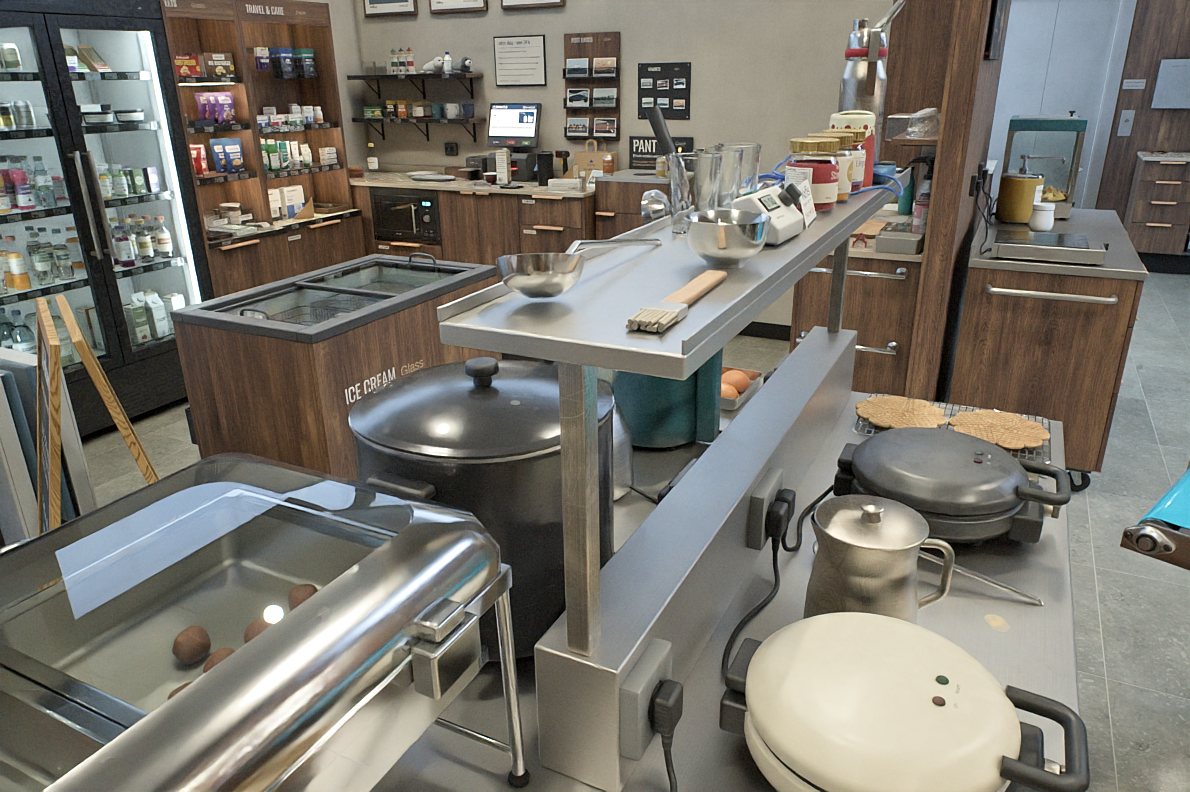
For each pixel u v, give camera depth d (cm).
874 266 322.9
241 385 266.0
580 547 73.3
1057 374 306.3
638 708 76.0
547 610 96.9
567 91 522.3
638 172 502.4
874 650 83.7
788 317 506.4
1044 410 312.4
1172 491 165.2
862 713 75.7
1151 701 216.6
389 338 275.3
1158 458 350.4
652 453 153.5
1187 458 350.0
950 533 118.3
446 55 535.2
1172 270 659.4
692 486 109.0
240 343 259.4
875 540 94.9
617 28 495.8
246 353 259.7
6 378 261.9
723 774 83.1
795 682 79.9
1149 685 222.2
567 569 74.9
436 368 109.9
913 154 445.4
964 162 286.3
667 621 86.2
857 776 71.1
